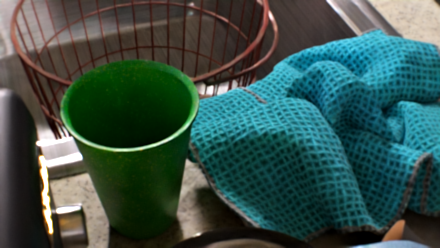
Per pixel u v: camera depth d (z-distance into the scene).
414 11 0.677
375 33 0.632
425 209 0.454
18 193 0.293
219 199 0.461
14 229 0.276
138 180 0.404
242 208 0.452
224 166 0.470
